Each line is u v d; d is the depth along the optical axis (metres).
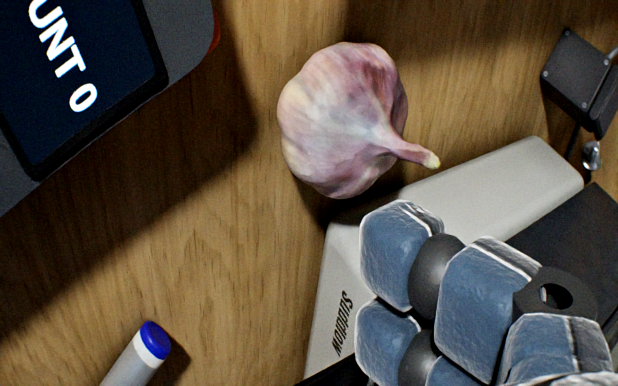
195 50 0.144
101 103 0.133
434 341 0.091
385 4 0.216
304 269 0.275
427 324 0.107
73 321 0.201
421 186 0.275
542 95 0.341
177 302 0.232
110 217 0.189
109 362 0.225
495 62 0.286
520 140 0.332
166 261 0.217
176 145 0.192
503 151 0.315
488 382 0.081
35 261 0.177
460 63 0.266
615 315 0.219
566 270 0.240
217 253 0.232
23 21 0.109
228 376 0.284
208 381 0.276
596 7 0.334
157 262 0.214
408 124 0.266
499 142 0.333
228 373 0.283
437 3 0.234
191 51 0.143
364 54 0.190
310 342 0.294
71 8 0.115
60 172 0.167
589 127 0.312
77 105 0.129
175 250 0.217
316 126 0.184
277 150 0.223
